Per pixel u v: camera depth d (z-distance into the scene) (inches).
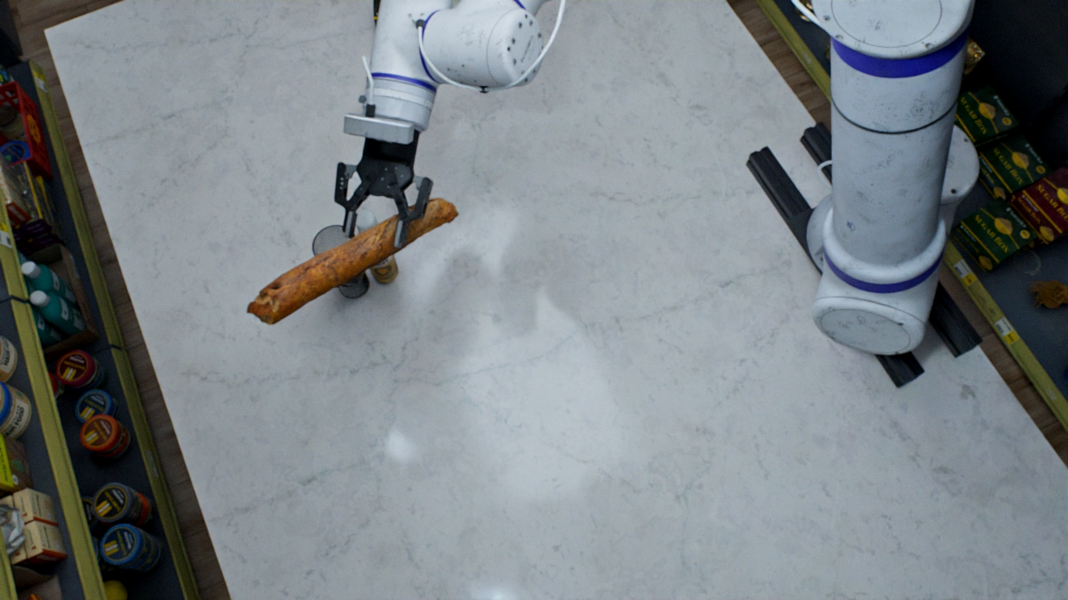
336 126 66.34
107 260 96.00
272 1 71.20
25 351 70.78
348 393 58.03
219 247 62.37
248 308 45.73
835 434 56.66
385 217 63.21
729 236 62.39
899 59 32.02
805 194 63.69
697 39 69.30
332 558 53.85
